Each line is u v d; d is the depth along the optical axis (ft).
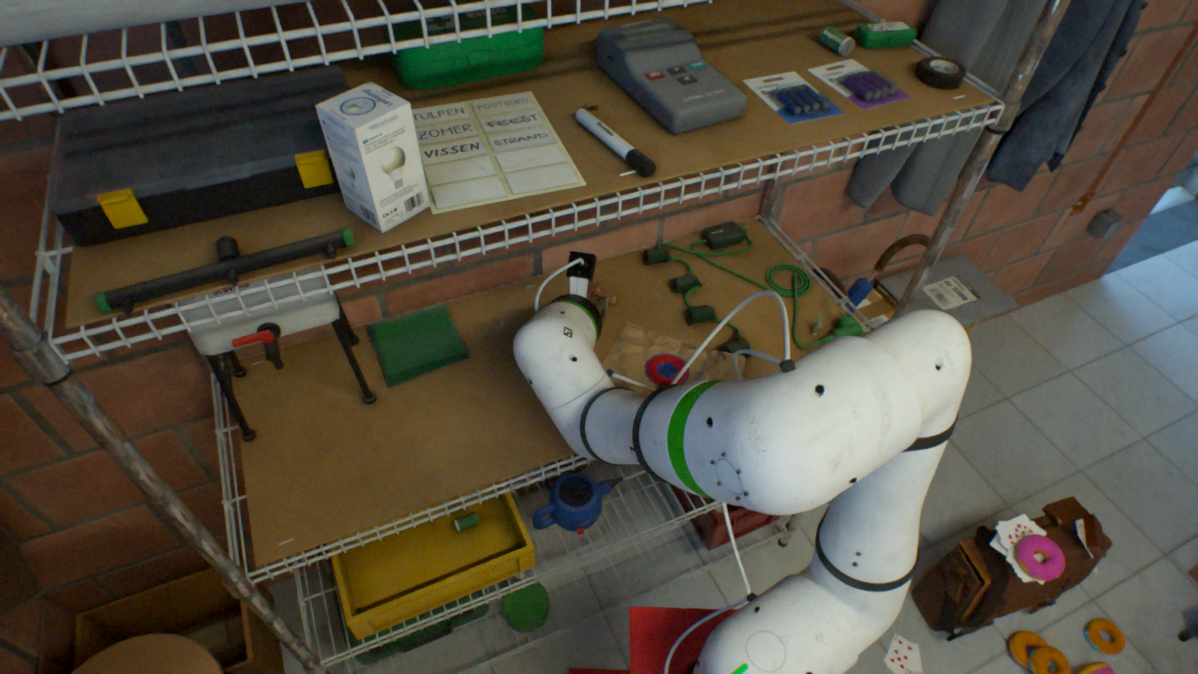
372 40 3.152
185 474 4.600
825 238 5.766
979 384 7.769
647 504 6.635
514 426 3.760
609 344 4.181
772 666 2.678
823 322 4.365
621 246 4.811
